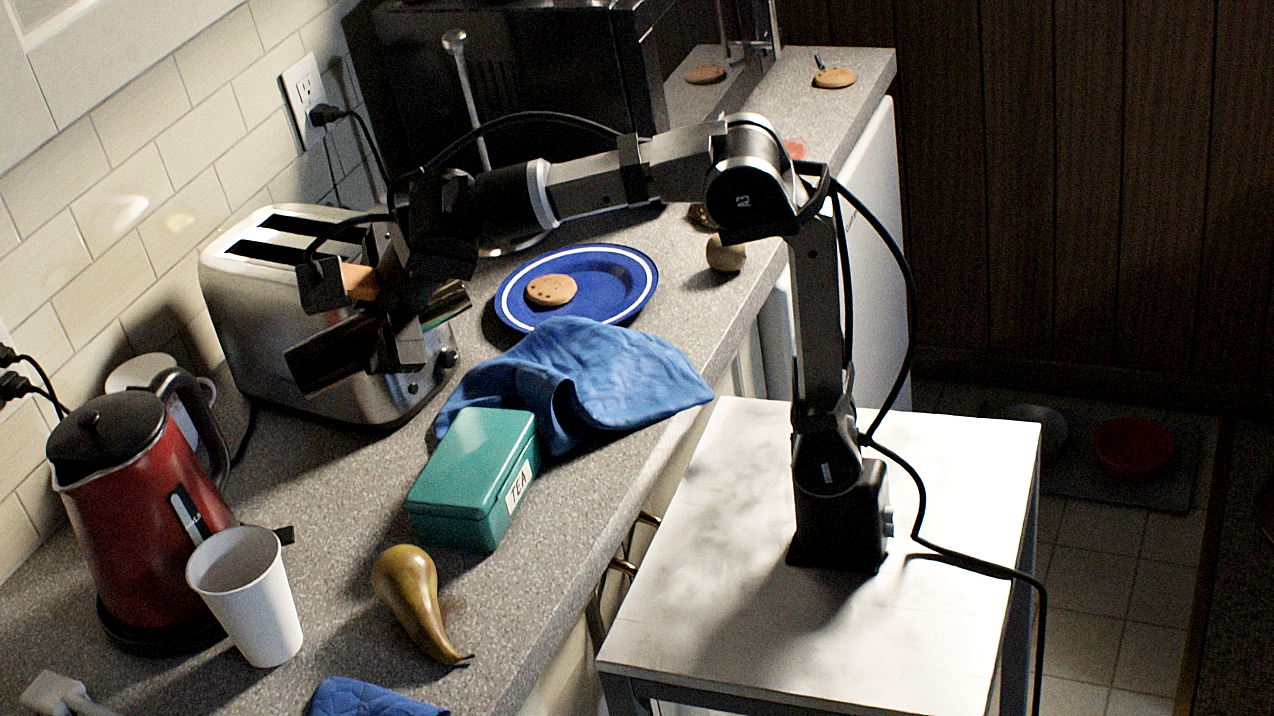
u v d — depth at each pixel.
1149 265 2.367
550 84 1.693
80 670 1.279
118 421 1.208
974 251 2.538
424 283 1.163
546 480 1.359
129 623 1.266
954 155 2.434
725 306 1.537
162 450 1.200
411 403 1.480
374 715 1.141
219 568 1.229
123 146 1.499
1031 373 2.628
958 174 2.454
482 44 1.704
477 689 1.153
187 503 1.226
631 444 1.375
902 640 1.152
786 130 1.850
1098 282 2.443
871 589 1.209
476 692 1.150
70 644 1.313
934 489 1.293
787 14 2.423
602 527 1.284
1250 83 2.066
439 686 1.165
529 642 1.184
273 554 1.223
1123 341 2.491
